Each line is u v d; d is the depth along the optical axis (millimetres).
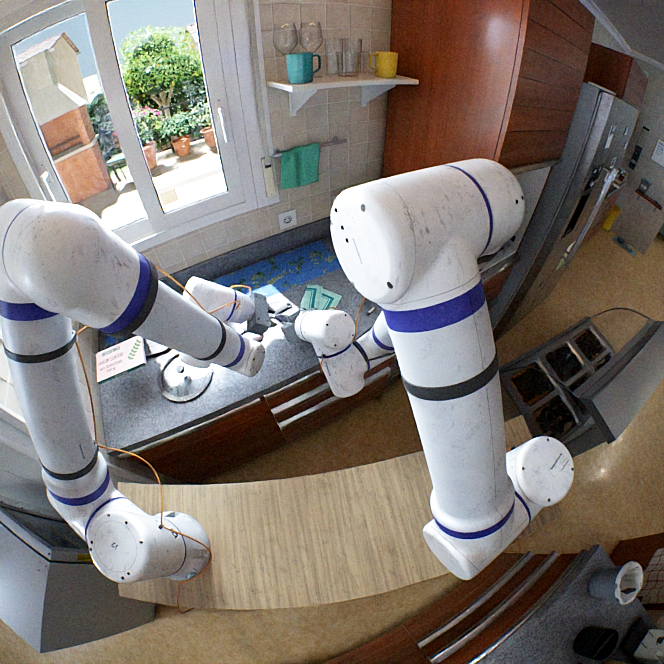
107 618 523
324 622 878
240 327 1104
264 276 1288
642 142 2168
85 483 396
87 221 265
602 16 1137
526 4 434
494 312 1814
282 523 622
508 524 363
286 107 965
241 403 919
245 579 510
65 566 482
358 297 1193
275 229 1316
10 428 412
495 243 342
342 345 749
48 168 676
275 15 707
